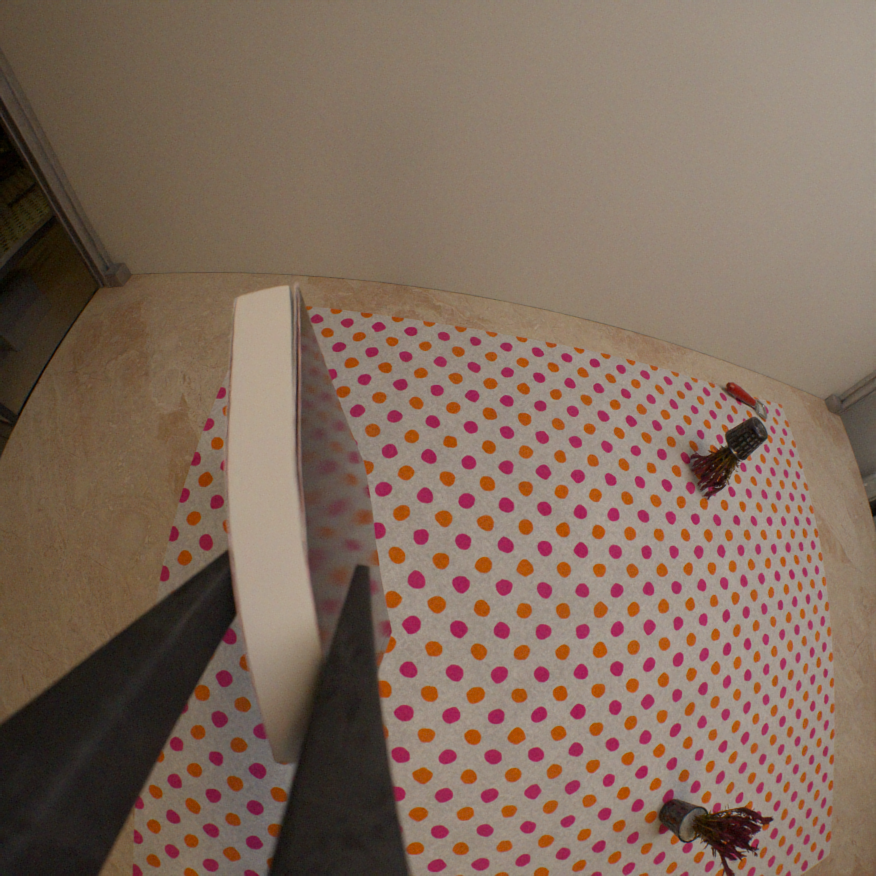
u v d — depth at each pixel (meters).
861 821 0.208
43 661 0.234
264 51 0.243
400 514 0.412
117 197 0.380
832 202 0.290
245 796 0.232
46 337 1.016
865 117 0.176
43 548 0.298
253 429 0.092
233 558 0.080
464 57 0.266
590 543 0.426
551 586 0.396
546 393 0.520
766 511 0.487
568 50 0.244
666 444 0.513
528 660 0.353
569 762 0.298
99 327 0.470
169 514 0.365
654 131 0.307
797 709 0.325
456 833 0.247
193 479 0.388
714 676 0.354
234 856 0.190
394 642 0.346
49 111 0.217
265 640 0.073
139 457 0.388
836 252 0.353
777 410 0.610
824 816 0.225
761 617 0.398
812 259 0.383
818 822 0.221
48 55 0.157
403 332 0.534
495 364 0.530
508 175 0.400
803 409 0.643
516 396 0.510
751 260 0.428
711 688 0.346
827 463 0.579
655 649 0.369
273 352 0.101
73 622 0.271
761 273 0.443
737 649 0.373
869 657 0.369
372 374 0.493
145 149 0.322
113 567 0.319
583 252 0.493
